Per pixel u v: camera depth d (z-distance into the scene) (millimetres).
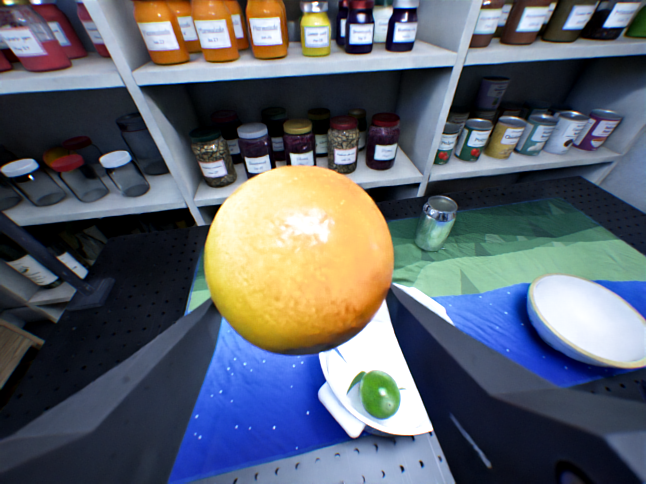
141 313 471
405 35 530
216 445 330
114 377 64
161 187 729
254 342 81
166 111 593
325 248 71
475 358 65
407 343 91
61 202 686
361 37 523
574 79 901
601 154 812
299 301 70
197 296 493
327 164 804
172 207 685
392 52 556
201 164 668
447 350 68
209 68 486
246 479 307
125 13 478
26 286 855
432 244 539
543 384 57
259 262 70
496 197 703
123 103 740
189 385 82
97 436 52
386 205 688
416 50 568
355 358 401
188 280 522
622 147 801
